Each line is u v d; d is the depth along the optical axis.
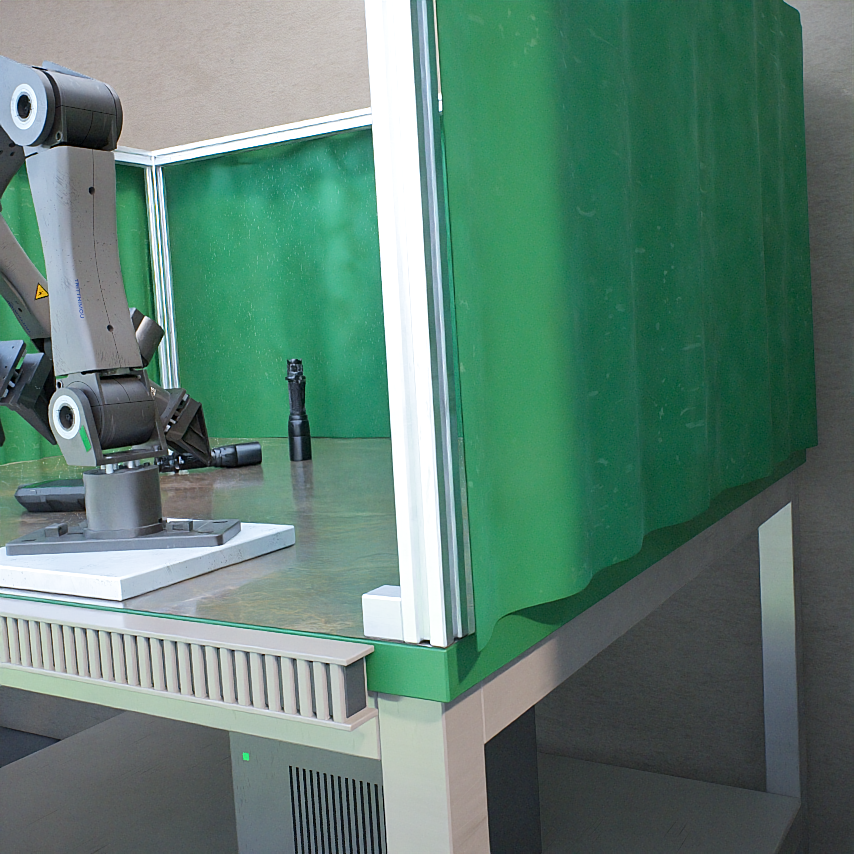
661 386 0.913
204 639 0.661
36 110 0.854
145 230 2.132
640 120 0.878
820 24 1.500
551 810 1.510
